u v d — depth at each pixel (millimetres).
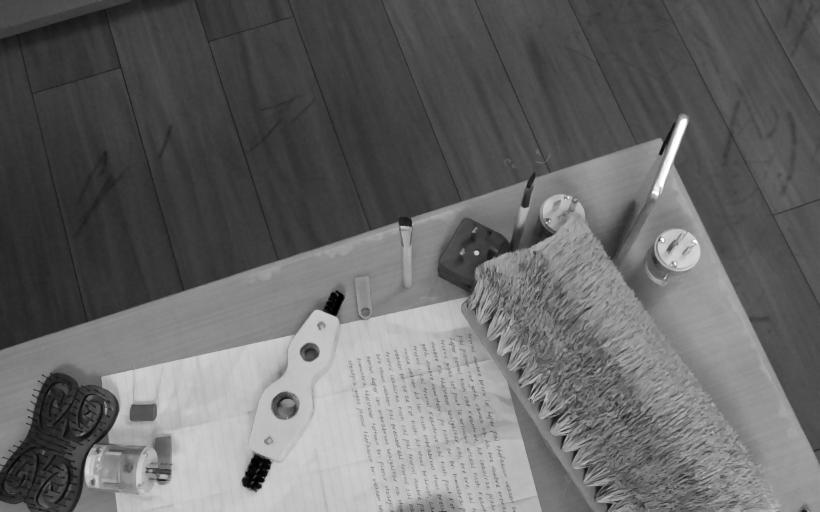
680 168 1924
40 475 788
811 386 1773
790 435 795
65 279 1854
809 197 1901
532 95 1982
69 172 1930
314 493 781
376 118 1966
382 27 2039
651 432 719
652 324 764
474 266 815
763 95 1978
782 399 805
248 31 2038
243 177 1924
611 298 751
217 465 789
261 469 780
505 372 761
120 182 1922
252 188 1916
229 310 834
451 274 822
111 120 1969
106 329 829
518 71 2001
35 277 1855
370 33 2035
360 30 2037
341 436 796
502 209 865
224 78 2000
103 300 1839
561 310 734
